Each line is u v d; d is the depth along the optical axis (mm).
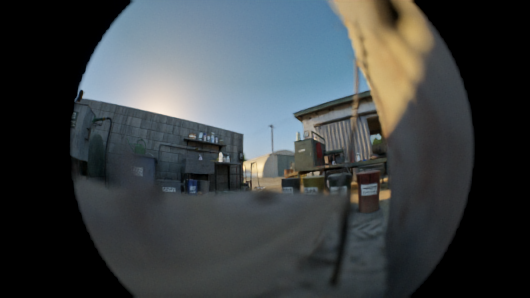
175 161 2134
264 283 56
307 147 3628
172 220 121
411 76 119
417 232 106
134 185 88
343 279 322
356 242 645
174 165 2104
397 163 377
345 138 5232
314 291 295
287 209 263
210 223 172
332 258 547
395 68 191
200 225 156
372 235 648
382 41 124
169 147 2062
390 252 237
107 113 811
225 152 3085
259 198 375
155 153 1802
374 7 57
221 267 75
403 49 102
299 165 3722
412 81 122
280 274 68
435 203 66
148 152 1678
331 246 700
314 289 310
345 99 5013
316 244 121
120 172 74
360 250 527
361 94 4479
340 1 124
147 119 1688
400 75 181
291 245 116
